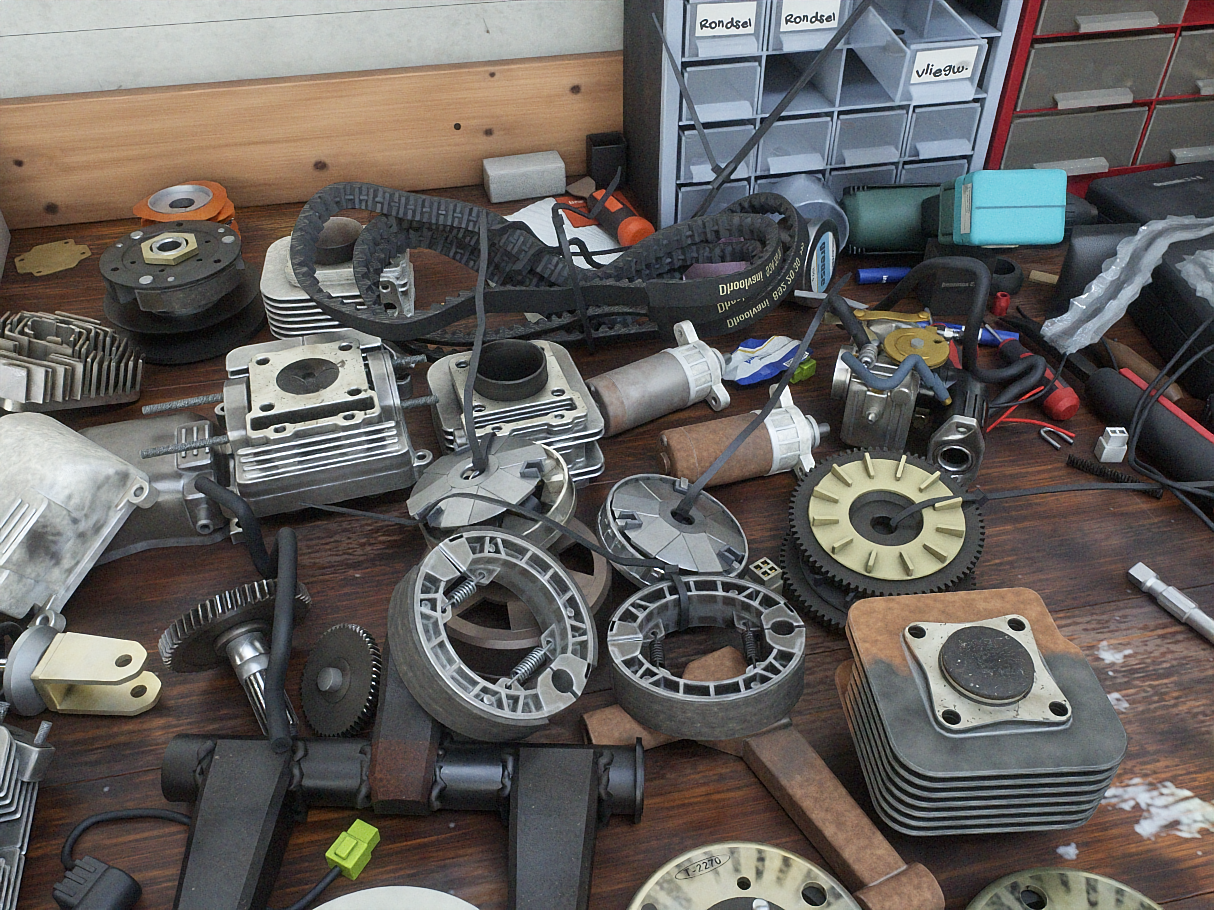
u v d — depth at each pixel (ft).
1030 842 1.650
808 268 2.695
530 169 3.267
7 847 1.599
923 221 2.893
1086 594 2.046
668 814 1.689
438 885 1.600
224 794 1.581
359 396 2.095
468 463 1.987
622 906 1.574
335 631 1.828
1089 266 2.641
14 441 2.001
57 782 1.738
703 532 2.017
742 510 2.232
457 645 1.862
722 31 2.733
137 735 1.807
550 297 2.512
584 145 3.393
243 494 2.045
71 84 3.020
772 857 1.517
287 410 2.064
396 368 2.313
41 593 1.961
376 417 2.056
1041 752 1.471
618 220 3.046
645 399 2.363
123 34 2.965
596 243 3.099
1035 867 1.618
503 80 3.205
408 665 1.605
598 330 2.700
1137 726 1.814
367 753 1.633
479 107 3.242
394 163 3.299
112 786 1.732
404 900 1.402
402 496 2.269
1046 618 1.657
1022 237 2.431
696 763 1.761
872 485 2.099
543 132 3.336
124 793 1.722
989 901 1.466
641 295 2.469
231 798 1.576
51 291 2.917
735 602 1.862
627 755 1.638
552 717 1.832
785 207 2.691
